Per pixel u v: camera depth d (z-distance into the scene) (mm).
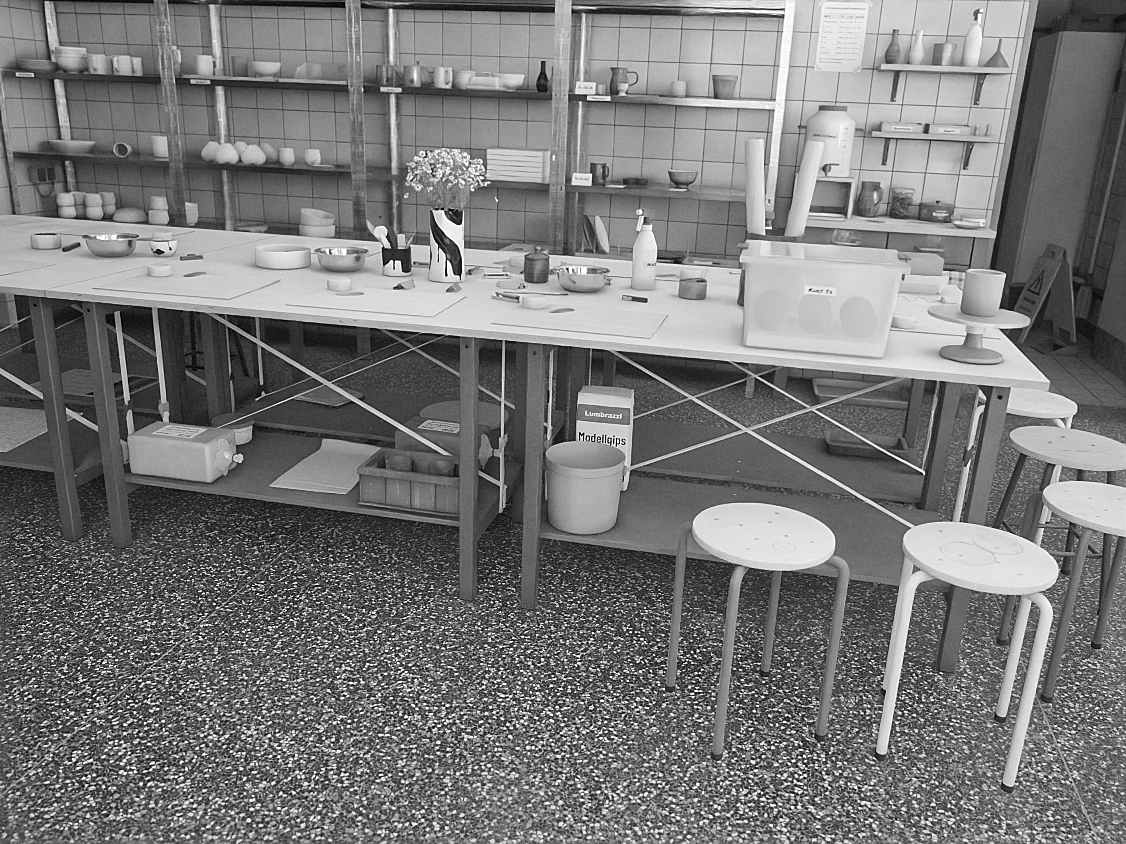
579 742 2023
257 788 1848
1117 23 6237
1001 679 2320
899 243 4194
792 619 2555
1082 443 2640
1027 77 7514
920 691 2256
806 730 2095
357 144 4567
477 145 4899
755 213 2580
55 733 1980
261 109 5093
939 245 4161
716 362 4510
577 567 2792
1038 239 6519
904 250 4199
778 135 4137
